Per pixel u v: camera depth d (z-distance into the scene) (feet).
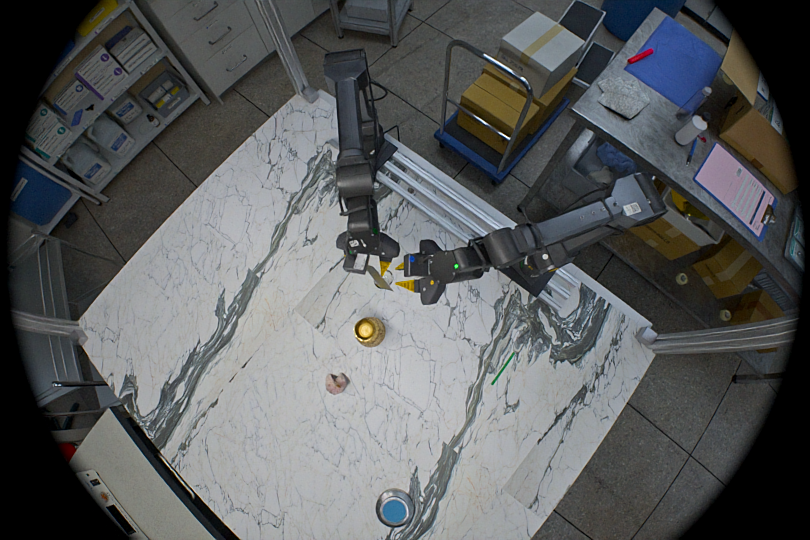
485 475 2.744
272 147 3.704
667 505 4.970
